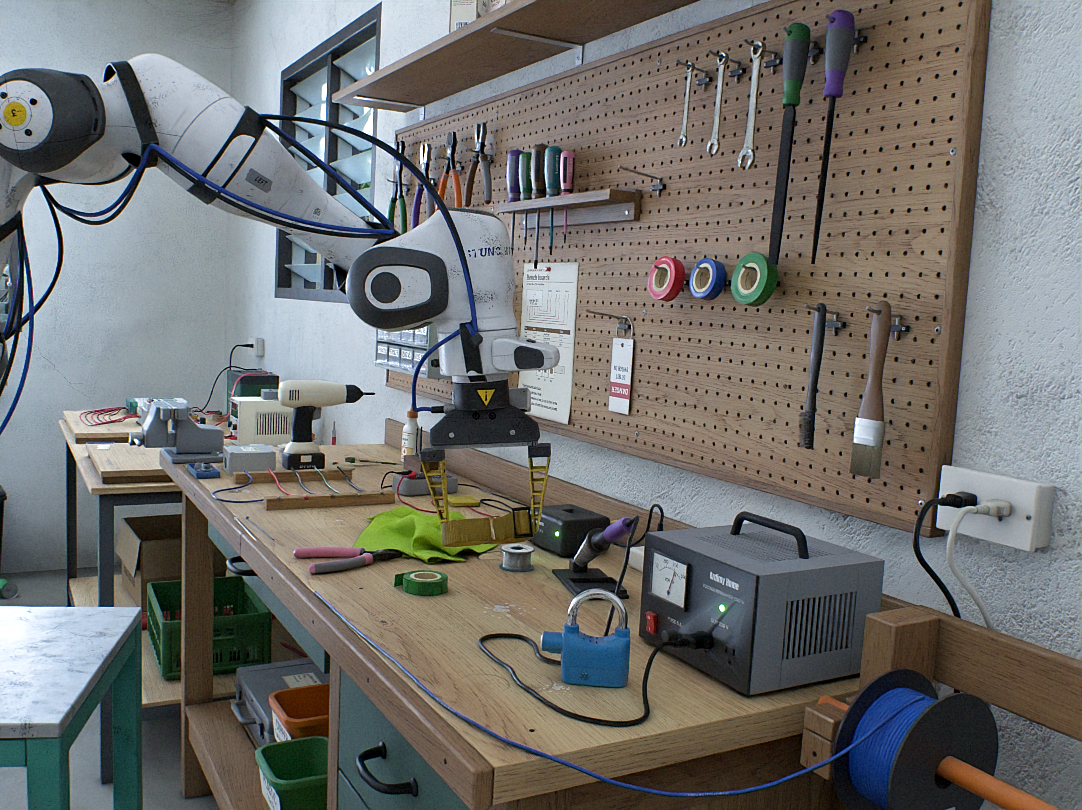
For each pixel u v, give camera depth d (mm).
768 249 1357
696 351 1497
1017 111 1047
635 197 1615
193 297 4486
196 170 1016
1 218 1053
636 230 1632
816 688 1072
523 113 1971
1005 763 1065
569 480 1871
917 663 1009
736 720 989
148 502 2479
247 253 4166
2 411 4154
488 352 1045
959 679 999
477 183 2157
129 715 1334
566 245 1829
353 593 1330
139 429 3146
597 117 1734
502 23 1699
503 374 1072
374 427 2807
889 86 1170
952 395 1112
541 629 1224
